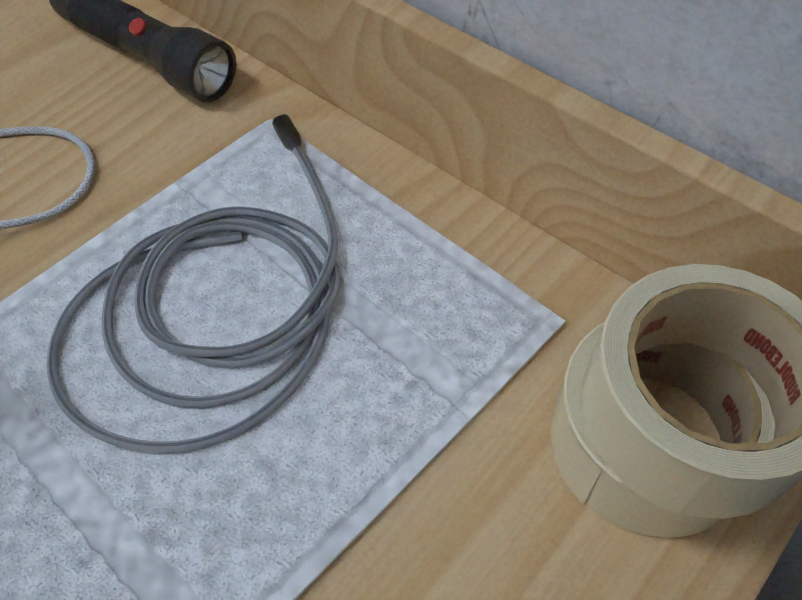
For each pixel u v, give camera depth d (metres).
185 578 0.373
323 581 0.376
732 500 0.323
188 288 0.467
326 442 0.411
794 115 0.355
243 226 0.485
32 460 0.407
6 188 0.522
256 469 0.403
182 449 0.405
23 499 0.396
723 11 0.345
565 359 0.443
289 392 0.422
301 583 0.371
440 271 0.472
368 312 0.456
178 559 0.378
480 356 0.440
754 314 0.356
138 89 0.575
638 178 0.411
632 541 0.385
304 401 0.424
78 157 0.537
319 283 0.453
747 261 0.398
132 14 0.570
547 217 0.483
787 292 0.351
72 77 0.584
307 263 0.470
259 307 0.459
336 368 0.435
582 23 0.399
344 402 0.424
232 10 0.569
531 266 0.480
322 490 0.396
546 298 0.466
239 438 0.413
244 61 0.591
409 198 0.512
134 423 0.418
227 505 0.392
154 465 0.405
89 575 0.374
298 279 0.470
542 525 0.390
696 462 0.306
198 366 0.437
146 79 0.581
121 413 0.422
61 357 0.442
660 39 0.375
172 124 0.554
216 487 0.398
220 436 0.407
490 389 0.428
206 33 0.550
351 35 0.494
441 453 0.412
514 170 0.474
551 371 0.439
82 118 0.559
